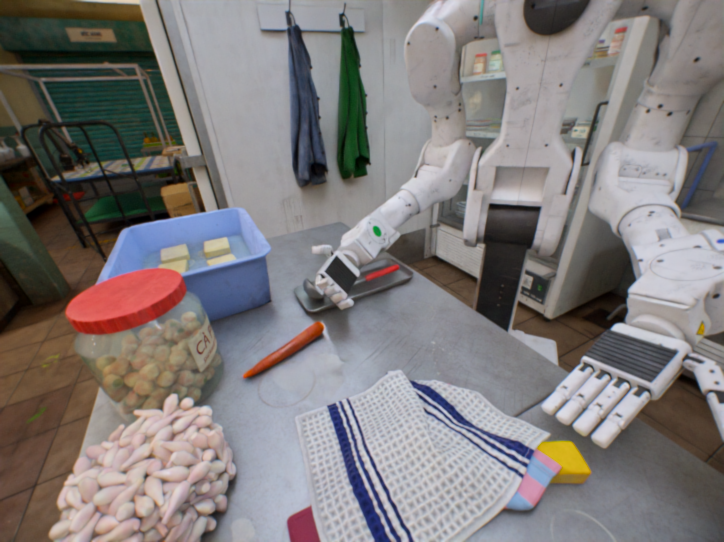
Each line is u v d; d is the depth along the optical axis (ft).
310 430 1.423
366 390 1.610
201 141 5.409
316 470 1.267
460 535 1.047
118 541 0.939
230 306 2.223
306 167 5.844
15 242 7.513
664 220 1.678
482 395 1.539
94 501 0.934
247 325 2.158
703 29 1.564
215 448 1.132
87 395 5.441
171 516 0.936
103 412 1.599
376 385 1.585
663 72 1.753
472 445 1.266
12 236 7.443
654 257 1.449
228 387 1.687
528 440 1.229
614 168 2.038
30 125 9.768
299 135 5.696
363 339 1.954
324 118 6.189
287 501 1.184
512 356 1.751
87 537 0.904
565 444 1.221
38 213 16.597
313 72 5.758
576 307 6.705
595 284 6.290
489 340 1.875
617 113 4.273
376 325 2.067
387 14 5.920
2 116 17.117
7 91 16.828
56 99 17.631
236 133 5.606
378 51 6.124
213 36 4.911
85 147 18.994
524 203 2.401
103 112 18.704
